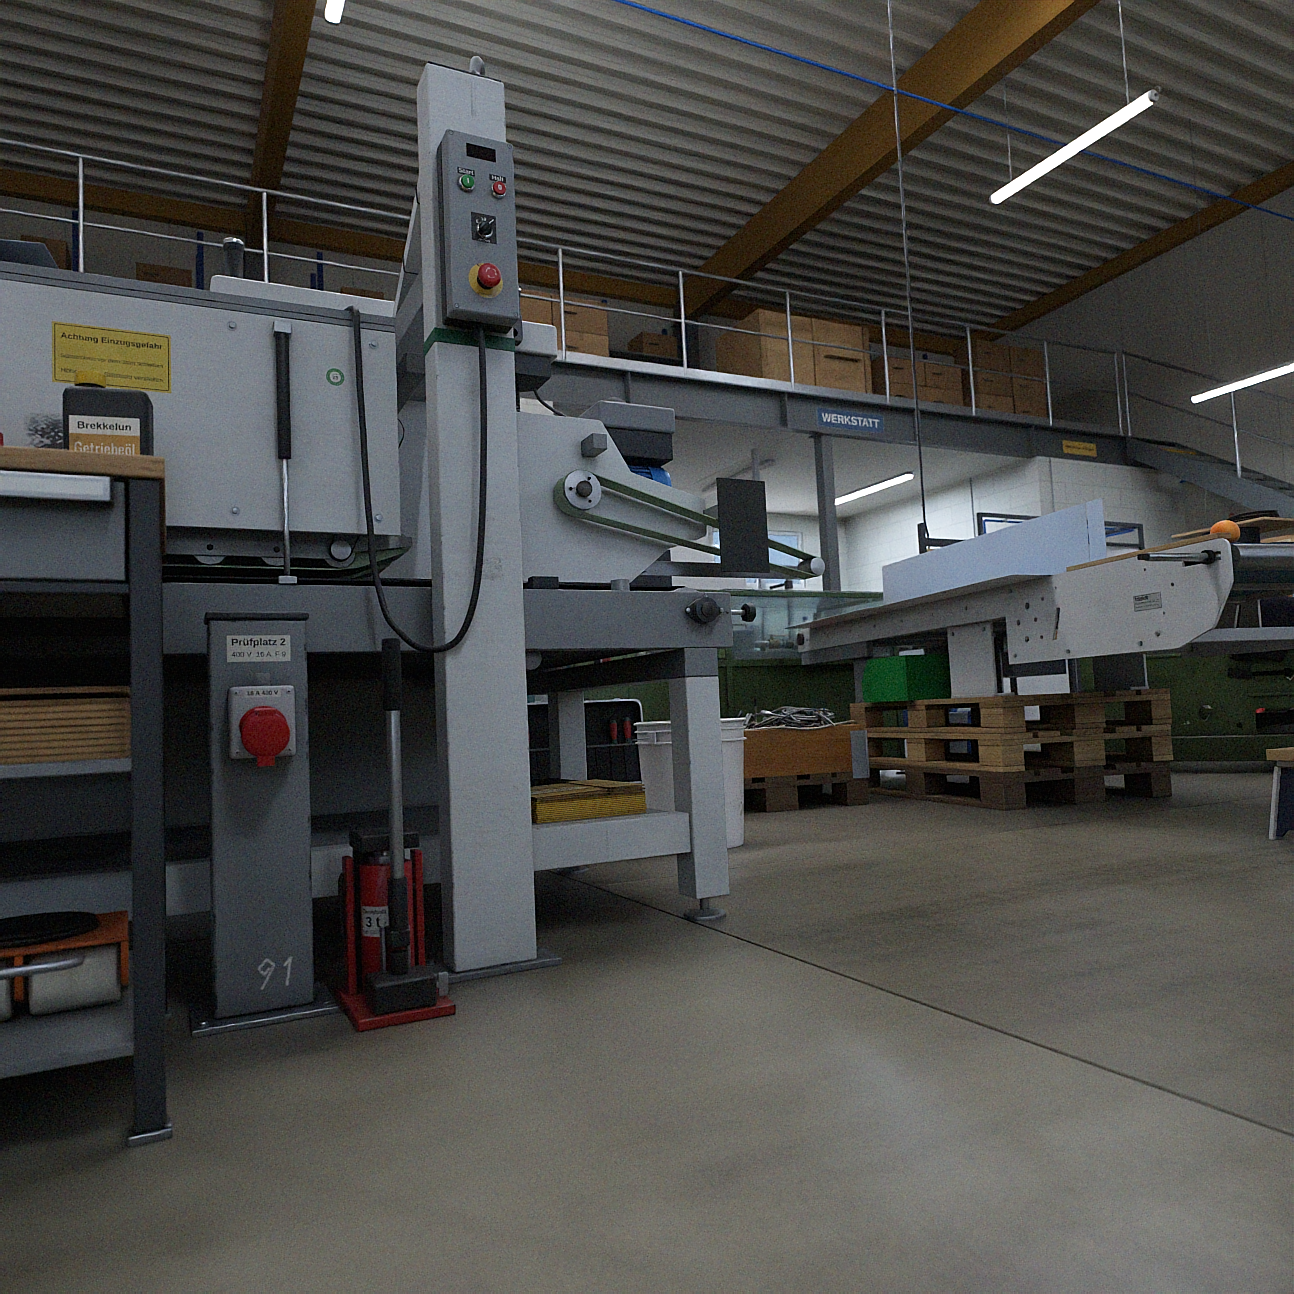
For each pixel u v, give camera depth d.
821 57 9.144
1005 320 15.193
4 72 8.704
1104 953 1.572
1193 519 12.591
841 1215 0.803
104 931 1.181
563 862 1.838
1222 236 12.207
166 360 1.605
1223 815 3.189
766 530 2.578
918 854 2.675
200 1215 0.854
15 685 2.259
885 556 13.965
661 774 2.960
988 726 3.726
